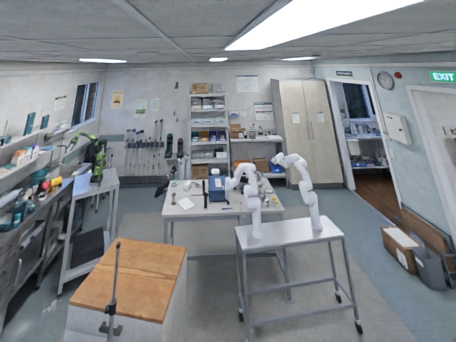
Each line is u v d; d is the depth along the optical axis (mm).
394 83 3141
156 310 1461
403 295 2229
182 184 2992
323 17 507
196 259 2534
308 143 4361
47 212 3259
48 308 2176
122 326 1429
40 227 2452
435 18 612
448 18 616
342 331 1940
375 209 3541
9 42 945
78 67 4128
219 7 451
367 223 3239
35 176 2795
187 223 3315
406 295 2228
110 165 4255
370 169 4723
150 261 1832
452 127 2811
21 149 2644
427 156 2682
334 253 2739
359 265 2569
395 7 429
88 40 936
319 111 4564
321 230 2205
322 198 3862
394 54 3135
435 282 2289
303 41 1161
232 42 994
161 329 1389
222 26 668
